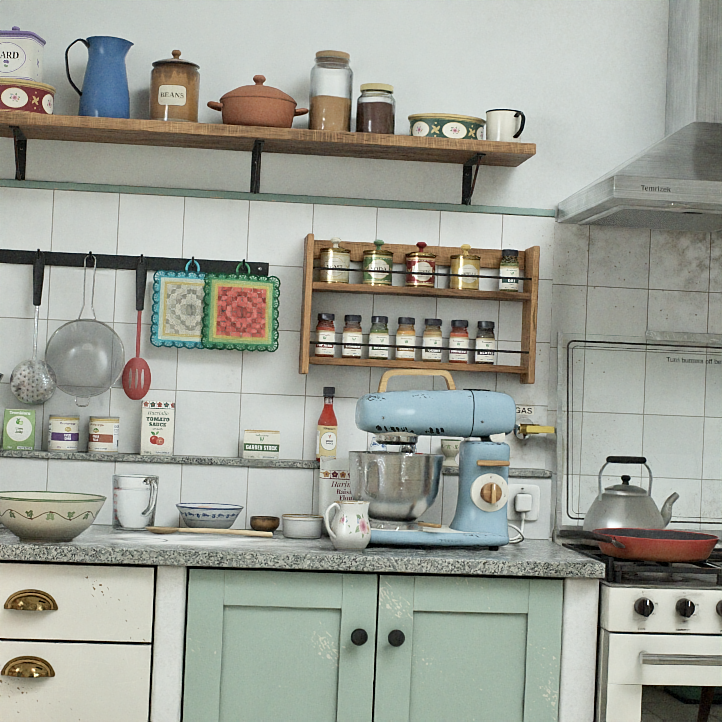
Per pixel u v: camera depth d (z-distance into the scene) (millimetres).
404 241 3708
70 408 3615
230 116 3520
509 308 3733
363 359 3594
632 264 3768
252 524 3507
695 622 3164
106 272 3630
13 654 3057
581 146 3768
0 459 3525
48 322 3613
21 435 3555
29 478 3531
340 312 3688
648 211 3398
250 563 3084
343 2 3711
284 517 3427
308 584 3123
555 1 3767
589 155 3769
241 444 3657
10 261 3598
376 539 3275
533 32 3760
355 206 3697
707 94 3553
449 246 3719
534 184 3753
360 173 3707
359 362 3593
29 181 3609
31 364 3566
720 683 3163
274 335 3624
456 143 3521
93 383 3622
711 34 3557
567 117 3765
